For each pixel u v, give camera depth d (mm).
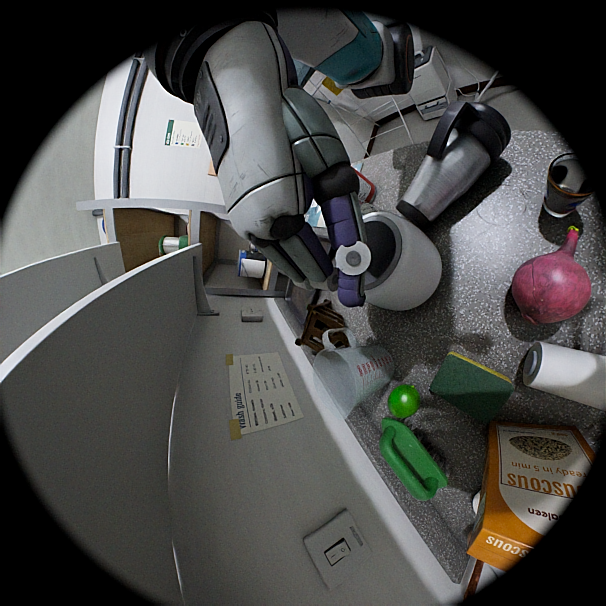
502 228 77
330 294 413
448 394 134
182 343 285
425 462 136
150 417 117
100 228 445
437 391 148
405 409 173
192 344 340
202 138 478
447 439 137
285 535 91
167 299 208
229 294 632
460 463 108
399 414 180
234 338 416
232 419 225
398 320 236
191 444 161
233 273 967
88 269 163
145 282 134
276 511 119
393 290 132
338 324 297
